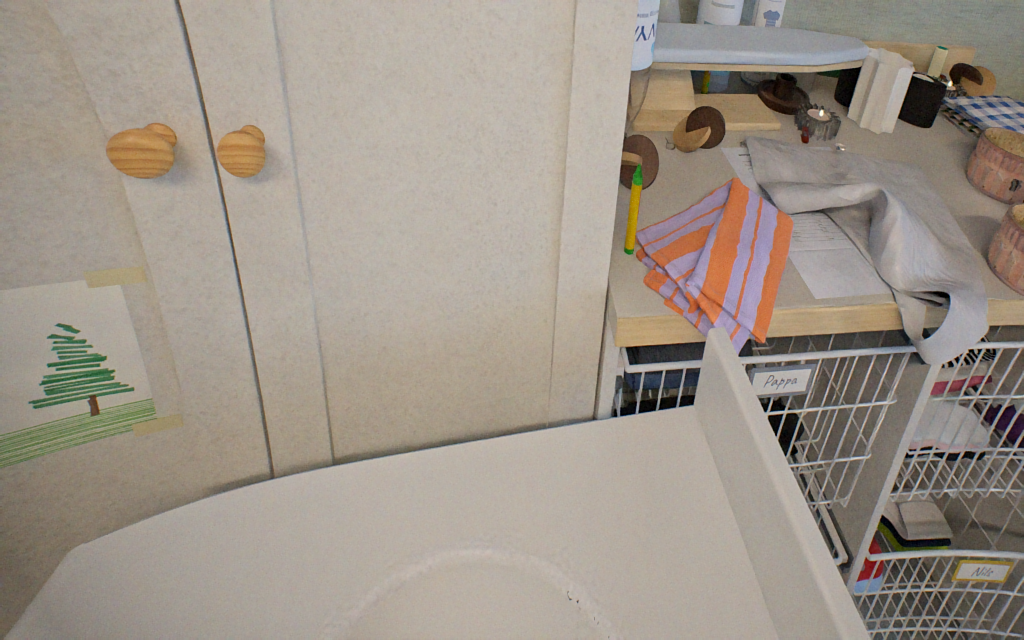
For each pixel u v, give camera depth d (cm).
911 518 133.4
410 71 51.8
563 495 55.0
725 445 57.2
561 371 69.1
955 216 87.1
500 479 55.4
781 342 121.3
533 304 65.3
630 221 68.4
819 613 43.0
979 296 71.8
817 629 43.4
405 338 63.5
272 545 49.4
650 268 68.2
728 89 112.0
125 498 63.9
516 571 50.6
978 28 133.7
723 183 85.6
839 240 78.4
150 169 46.9
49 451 59.8
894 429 88.6
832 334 100.2
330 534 50.2
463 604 51.1
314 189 54.5
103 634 46.5
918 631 137.2
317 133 52.4
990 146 91.9
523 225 60.8
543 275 63.9
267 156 51.5
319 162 53.5
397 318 62.2
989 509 130.7
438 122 54.3
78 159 49.7
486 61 52.9
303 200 54.7
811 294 69.2
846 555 99.7
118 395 58.9
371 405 66.2
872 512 93.8
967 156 103.0
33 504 61.7
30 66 46.8
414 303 61.9
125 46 46.2
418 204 57.3
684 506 55.7
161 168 47.1
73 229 51.9
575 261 63.1
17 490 60.8
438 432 70.0
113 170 50.5
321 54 49.7
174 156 47.9
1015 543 126.4
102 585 48.4
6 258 52.1
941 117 114.5
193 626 46.1
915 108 109.0
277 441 64.4
